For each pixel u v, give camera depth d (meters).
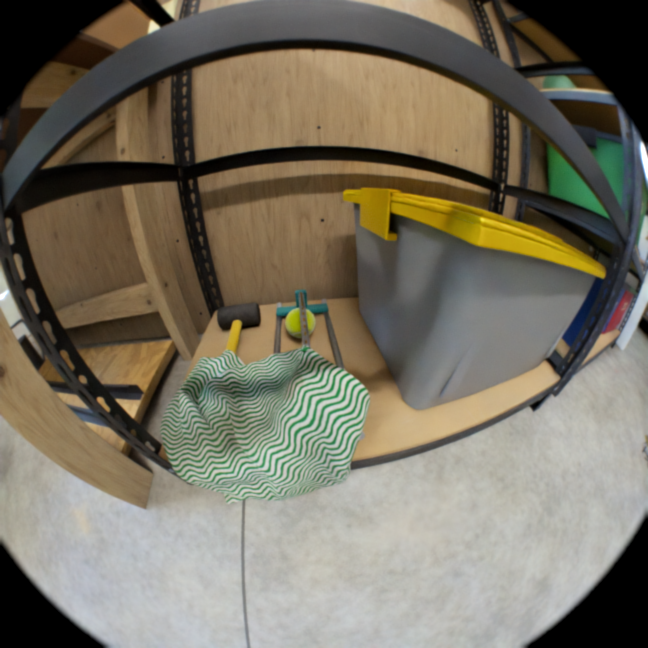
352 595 0.152
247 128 0.345
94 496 0.209
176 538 0.209
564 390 0.374
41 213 0.258
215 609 0.108
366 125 0.359
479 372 0.260
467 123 0.318
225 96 0.276
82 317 0.495
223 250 0.533
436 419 0.293
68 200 0.297
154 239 0.401
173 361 0.592
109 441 0.280
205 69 0.206
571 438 0.248
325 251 0.566
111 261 0.478
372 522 0.260
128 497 0.210
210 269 0.521
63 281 0.456
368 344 0.450
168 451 0.245
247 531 0.248
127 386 0.369
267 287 0.616
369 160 0.393
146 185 0.327
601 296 0.168
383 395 0.343
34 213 0.236
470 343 0.205
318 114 0.339
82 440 0.163
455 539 0.198
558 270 0.146
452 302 0.179
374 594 0.148
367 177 0.447
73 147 0.165
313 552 0.222
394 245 0.270
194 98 0.259
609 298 0.139
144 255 0.386
